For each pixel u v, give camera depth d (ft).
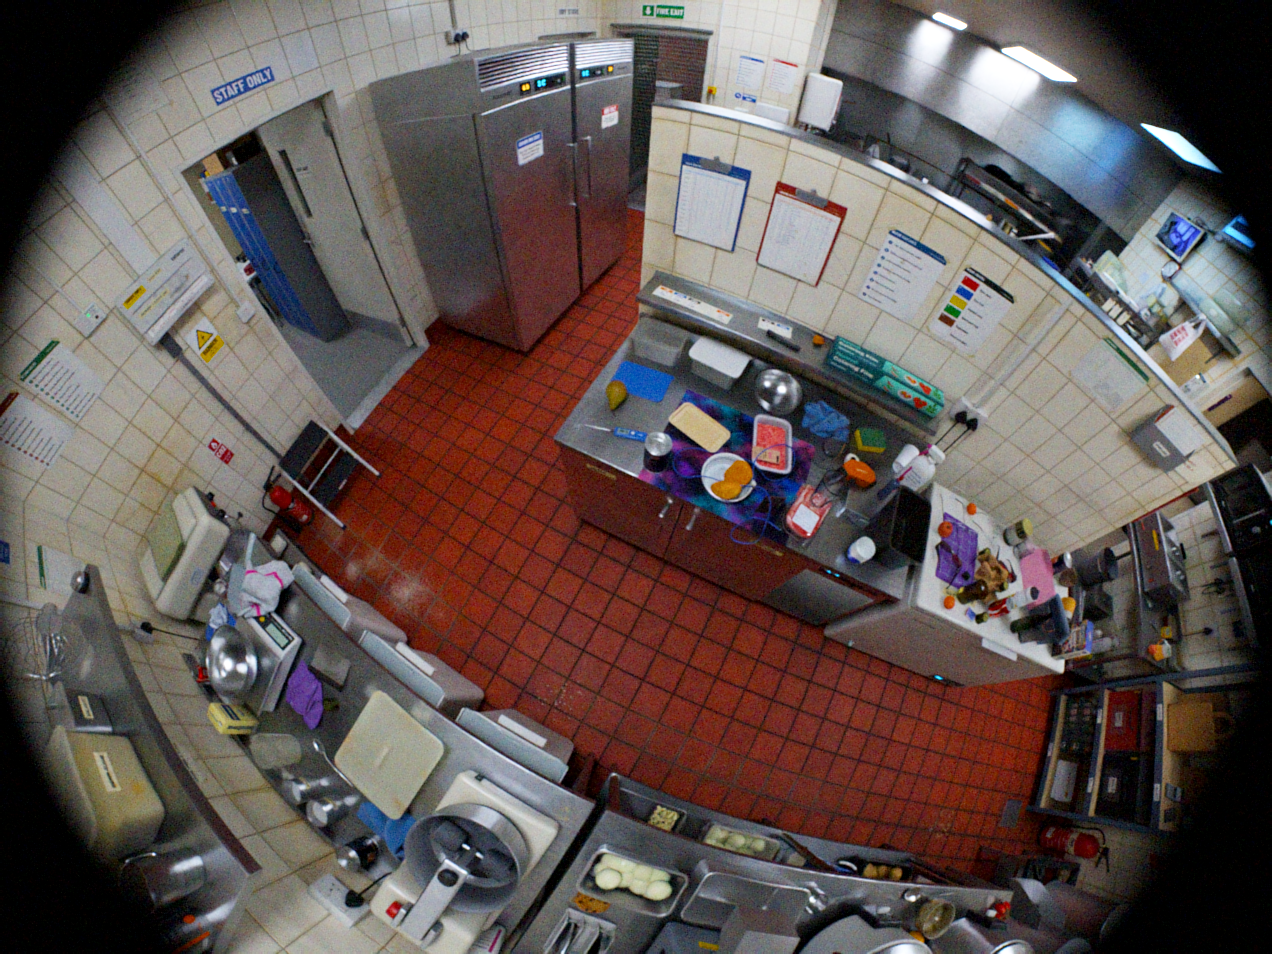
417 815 2.614
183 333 3.272
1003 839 3.917
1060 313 2.299
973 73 5.462
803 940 2.012
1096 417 2.716
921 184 2.551
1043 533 4.488
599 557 6.964
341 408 8.264
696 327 5.407
